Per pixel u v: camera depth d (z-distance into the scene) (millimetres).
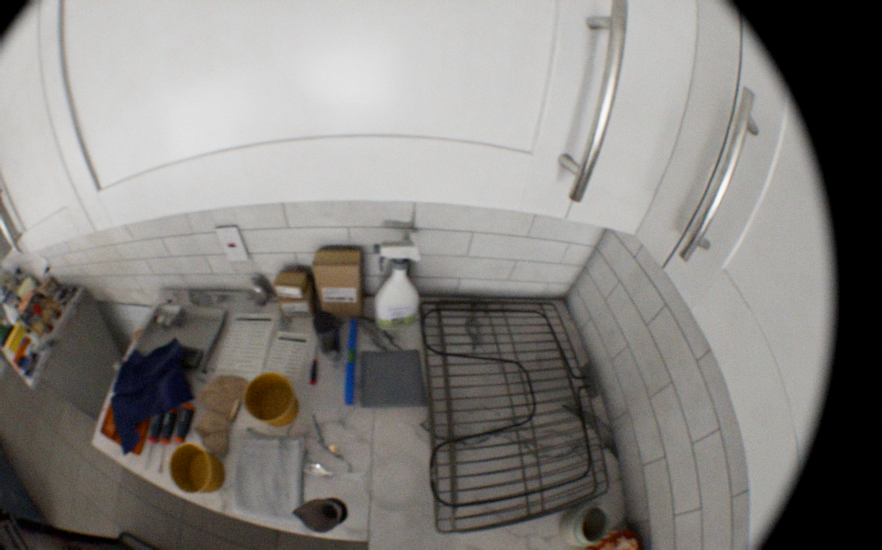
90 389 801
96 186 179
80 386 730
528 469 443
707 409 189
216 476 390
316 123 175
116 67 94
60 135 108
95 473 815
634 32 64
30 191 143
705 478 128
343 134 183
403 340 687
